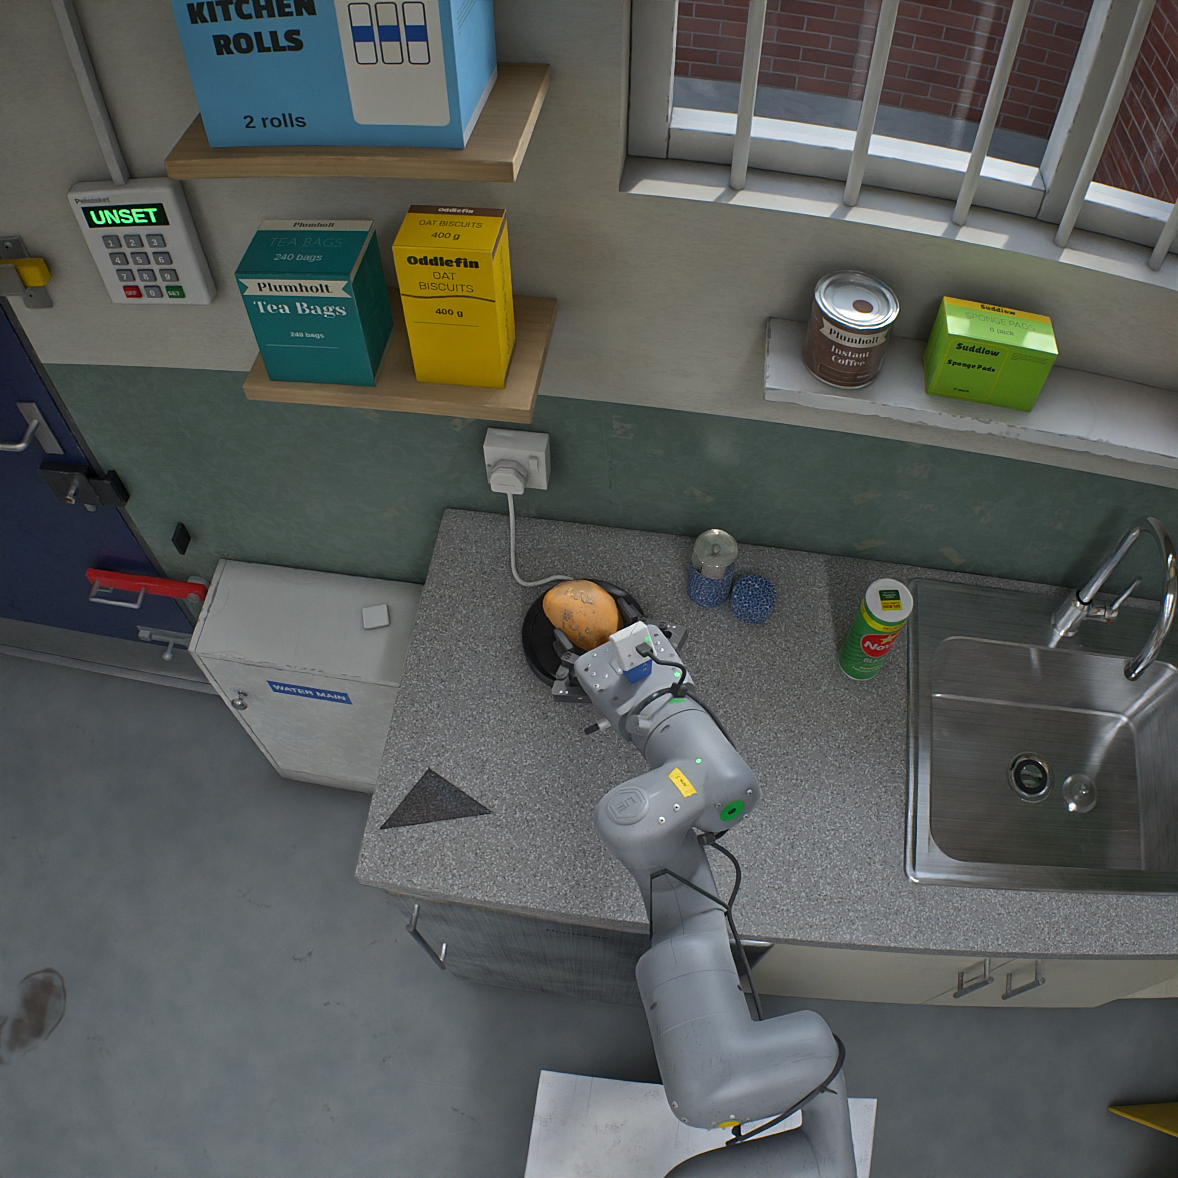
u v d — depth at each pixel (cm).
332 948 210.7
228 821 225.2
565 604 111.6
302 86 76.5
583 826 133.4
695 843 95.1
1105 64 82.7
